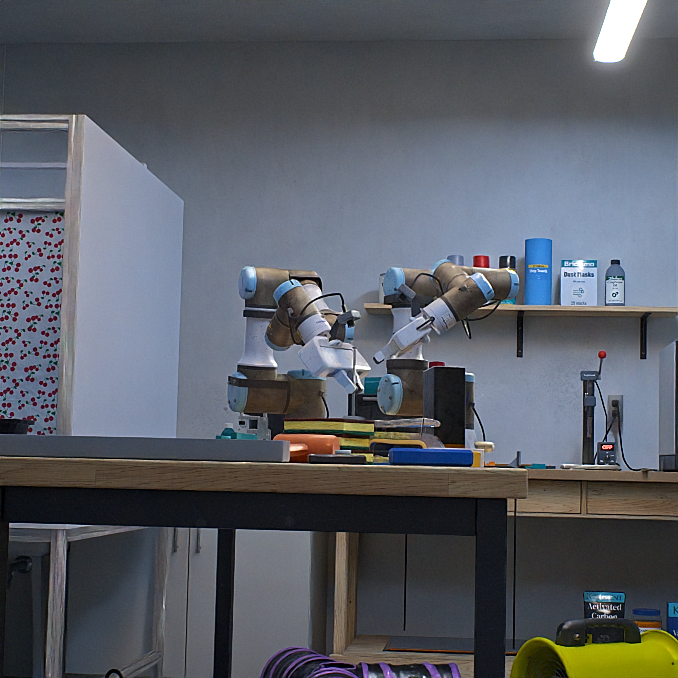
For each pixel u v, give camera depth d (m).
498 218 5.757
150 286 4.725
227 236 5.867
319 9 5.489
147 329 4.692
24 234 5.265
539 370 5.687
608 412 5.598
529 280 5.563
